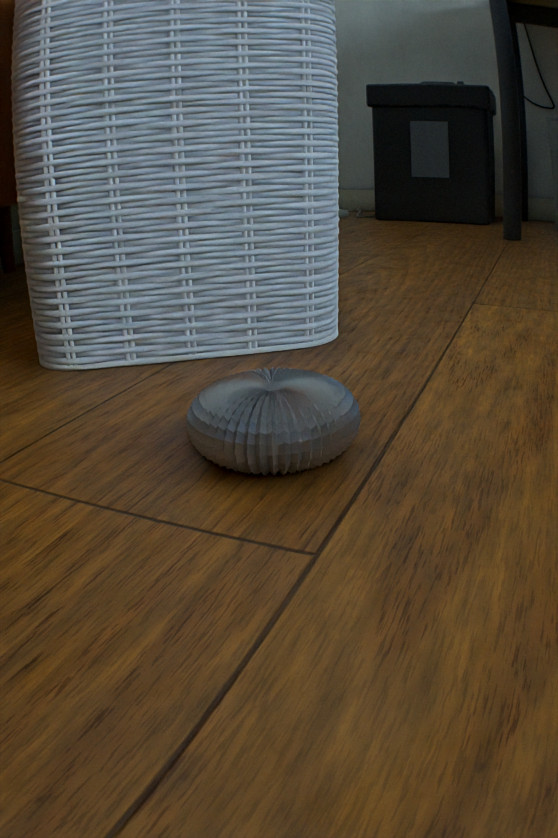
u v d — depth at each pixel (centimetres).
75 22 38.3
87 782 14.1
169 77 41.3
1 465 32.9
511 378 43.1
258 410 29.8
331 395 31.2
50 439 36.1
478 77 167.6
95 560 24.5
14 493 29.9
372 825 12.8
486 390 41.0
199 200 45.2
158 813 13.3
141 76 40.9
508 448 32.7
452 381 42.9
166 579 23.3
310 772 14.7
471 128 145.3
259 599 22.1
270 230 47.4
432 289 73.3
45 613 21.2
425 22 166.5
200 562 24.4
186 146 43.5
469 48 164.7
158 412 39.5
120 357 48.8
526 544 24.2
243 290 48.5
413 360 47.6
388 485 29.7
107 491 30.0
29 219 44.7
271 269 48.6
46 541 25.8
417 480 30.0
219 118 43.4
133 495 29.6
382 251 105.1
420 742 15.4
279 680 18.2
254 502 28.7
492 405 38.5
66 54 39.2
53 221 44.2
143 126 42.4
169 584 23.0
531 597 21.0
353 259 96.9
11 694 17.1
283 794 14.0
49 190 43.1
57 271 45.7
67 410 40.5
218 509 28.2
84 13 38.0
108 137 42.2
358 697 17.4
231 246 47.2
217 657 19.3
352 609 21.3
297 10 41.3
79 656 19.2
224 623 20.9
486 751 14.7
